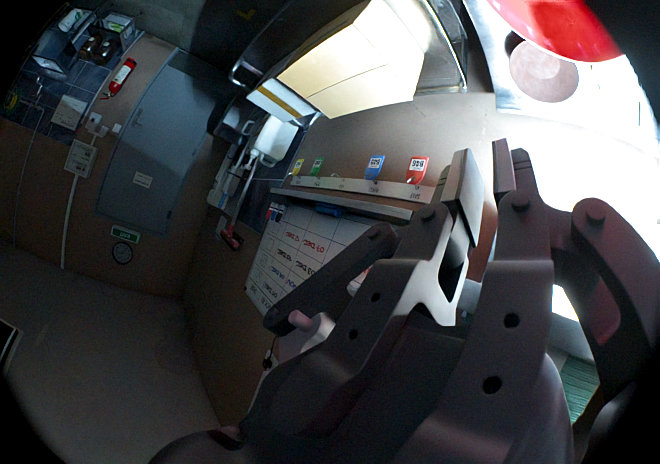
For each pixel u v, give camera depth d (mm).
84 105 824
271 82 520
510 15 89
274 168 1149
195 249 2174
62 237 1002
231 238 1156
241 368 847
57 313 624
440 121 502
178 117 1648
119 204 1471
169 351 1293
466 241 57
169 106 1536
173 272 2041
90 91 811
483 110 403
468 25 445
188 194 1979
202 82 1662
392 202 558
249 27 1054
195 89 1646
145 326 1372
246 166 959
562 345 82
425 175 504
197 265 1904
